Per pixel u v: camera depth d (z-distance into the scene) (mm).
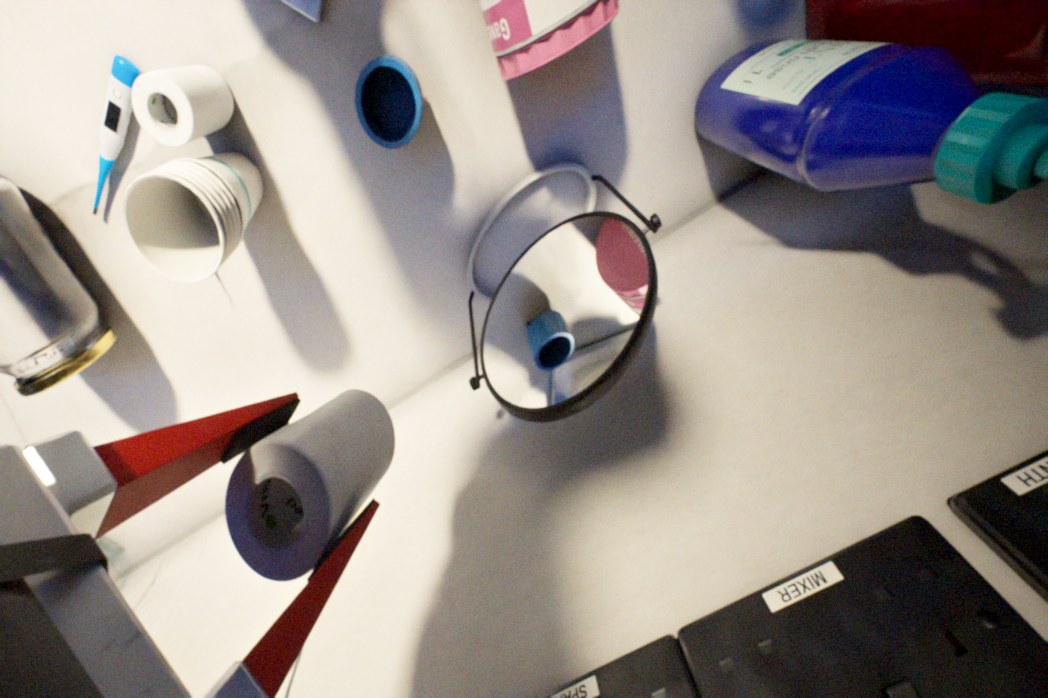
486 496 378
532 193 451
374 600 364
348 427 179
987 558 201
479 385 361
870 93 278
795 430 282
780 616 217
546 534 324
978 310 274
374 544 408
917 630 190
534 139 435
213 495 582
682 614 247
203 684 400
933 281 301
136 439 118
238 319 477
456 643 303
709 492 284
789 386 304
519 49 318
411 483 439
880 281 322
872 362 286
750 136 361
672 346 383
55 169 390
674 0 398
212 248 362
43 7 340
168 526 595
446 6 376
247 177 381
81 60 358
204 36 362
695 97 439
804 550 238
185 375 498
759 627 218
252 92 384
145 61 364
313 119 400
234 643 415
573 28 301
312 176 422
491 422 438
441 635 313
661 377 367
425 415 505
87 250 424
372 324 502
